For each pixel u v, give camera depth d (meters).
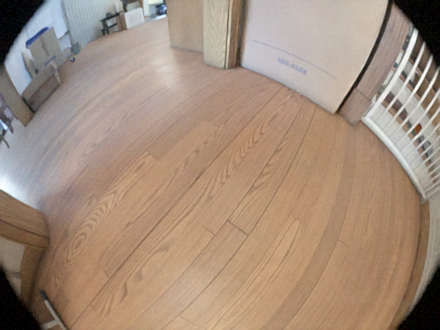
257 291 0.244
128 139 0.413
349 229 0.299
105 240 0.275
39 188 0.305
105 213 0.306
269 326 0.195
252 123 0.451
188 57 0.684
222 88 0.534
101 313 0.169
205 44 0.546
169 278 0.253
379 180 0.373
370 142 0.464
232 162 0.386
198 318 0.210
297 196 0.347
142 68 0.641
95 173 0.356
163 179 0.358
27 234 0.136
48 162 0.362
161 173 0.365
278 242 0.296
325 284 0.235
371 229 0.290
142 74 0.605
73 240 0.255
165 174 0.365
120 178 0.353
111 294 0.209
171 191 0.345
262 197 0.345
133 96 0.516
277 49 0.462
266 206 0.336
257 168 0.380
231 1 0.318
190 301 0.230
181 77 0.573
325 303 0.207
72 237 0.259
